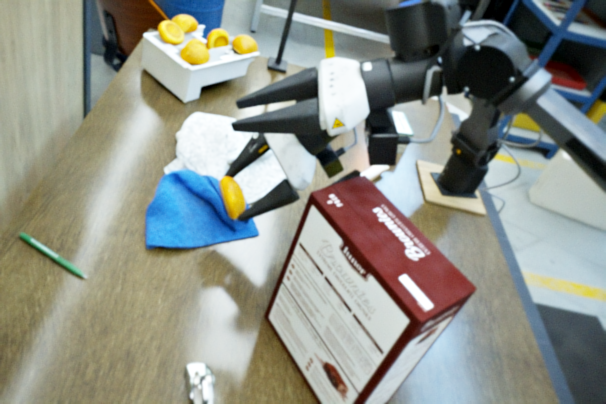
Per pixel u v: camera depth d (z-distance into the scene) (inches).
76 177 36.92
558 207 104.13
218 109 47.80
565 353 76.05
